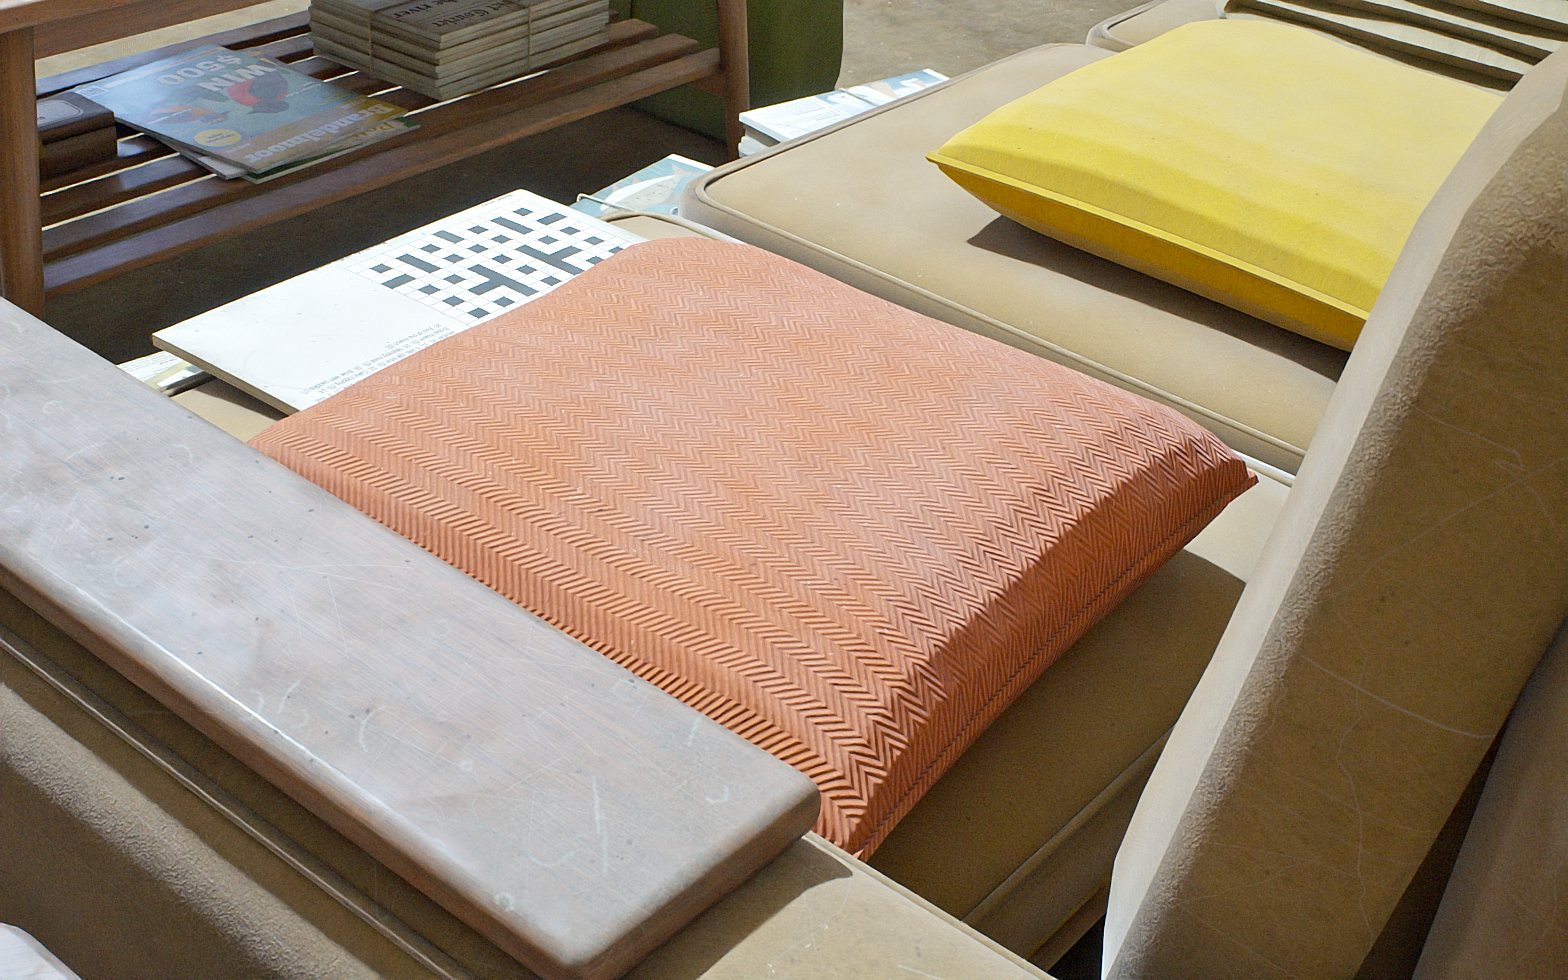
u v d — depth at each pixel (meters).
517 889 0.524
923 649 0.757
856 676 0.738
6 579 0.637
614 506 0.801
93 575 0.627
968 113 1.487
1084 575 0.844
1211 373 1.172
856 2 3.001
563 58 2.199
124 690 0.624
